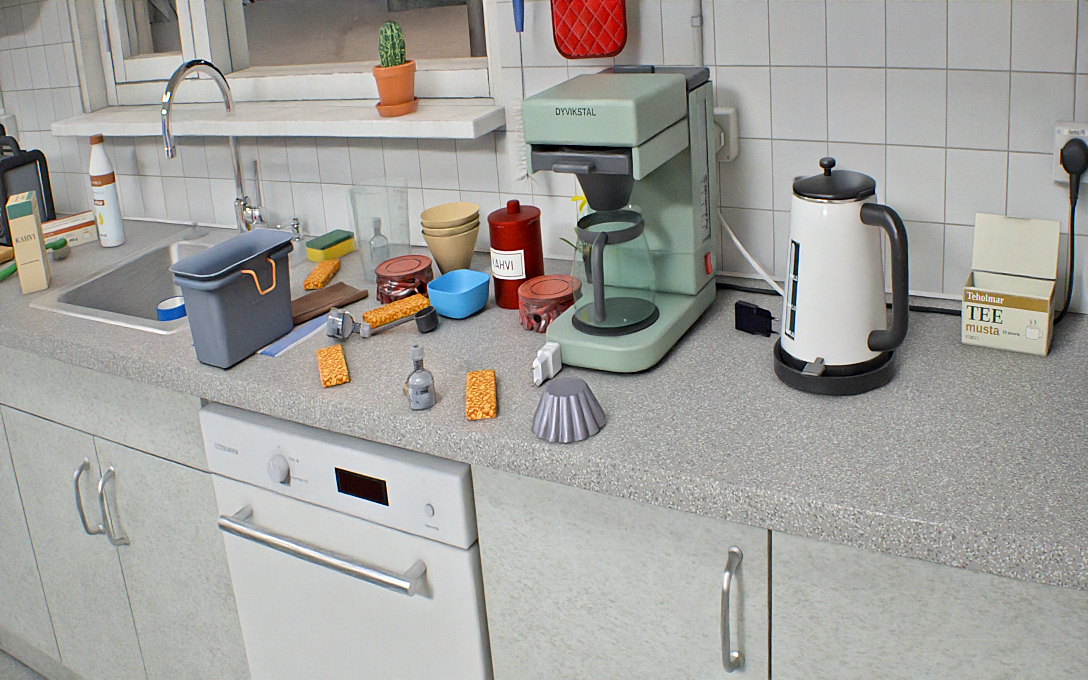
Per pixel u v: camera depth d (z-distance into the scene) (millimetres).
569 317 1576
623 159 1379
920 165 1571
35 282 2156
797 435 1270
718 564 1271
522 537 1428
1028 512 1059
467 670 1541
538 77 1886
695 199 1564
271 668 1821
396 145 2102
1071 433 1191
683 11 1707
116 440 1924
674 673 1354
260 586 1767
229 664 1922
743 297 1700
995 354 1408
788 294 1388
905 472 1163
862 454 1211
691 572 1296
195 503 1832
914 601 1145
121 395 1871
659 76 1497
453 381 1520
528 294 1667
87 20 2602
